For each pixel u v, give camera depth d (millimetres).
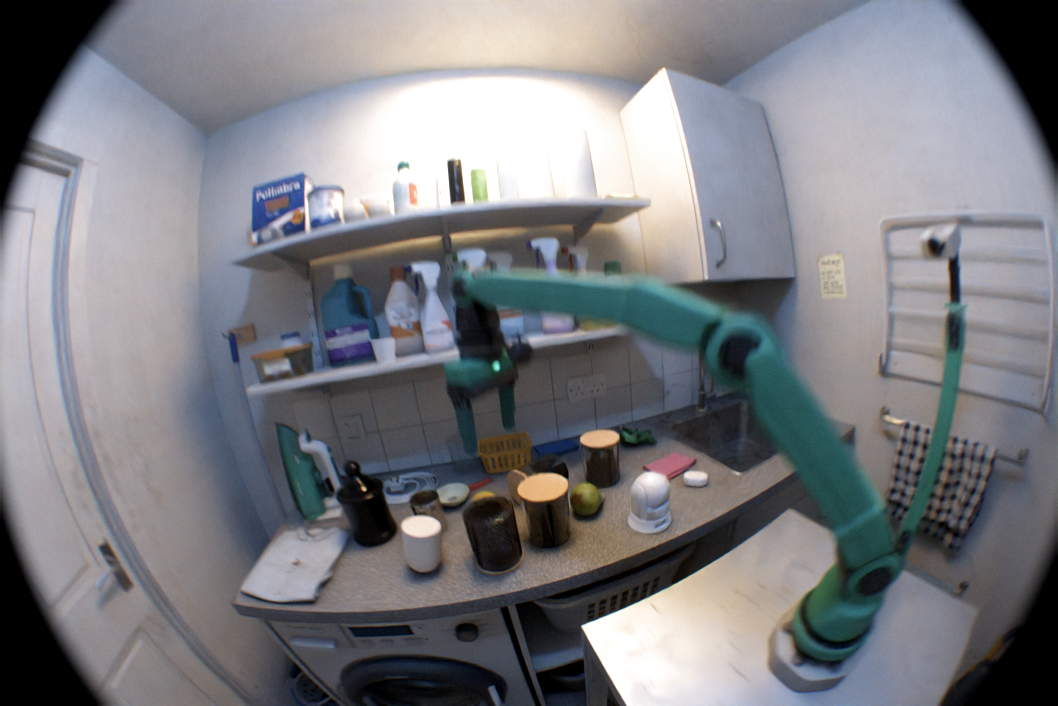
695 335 270
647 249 1105
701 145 779
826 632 206
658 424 1151
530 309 362
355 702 465
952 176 255
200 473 647
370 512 627
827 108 574
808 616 249
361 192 872
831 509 213
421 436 1031
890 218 501
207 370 781
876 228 580
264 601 399
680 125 758
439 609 471
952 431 383
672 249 967
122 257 356
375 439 993
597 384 1147
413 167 901
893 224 515
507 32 704
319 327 903
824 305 854
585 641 445
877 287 629
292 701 527
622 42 767
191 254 686
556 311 345
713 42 688
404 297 836
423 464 1045
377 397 978
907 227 469
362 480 647
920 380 507
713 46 711
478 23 642
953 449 342
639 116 922
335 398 942
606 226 1087
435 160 914
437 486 911
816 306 889
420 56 746
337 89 767
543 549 610
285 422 908
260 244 606
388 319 834
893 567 162
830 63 462
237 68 431
